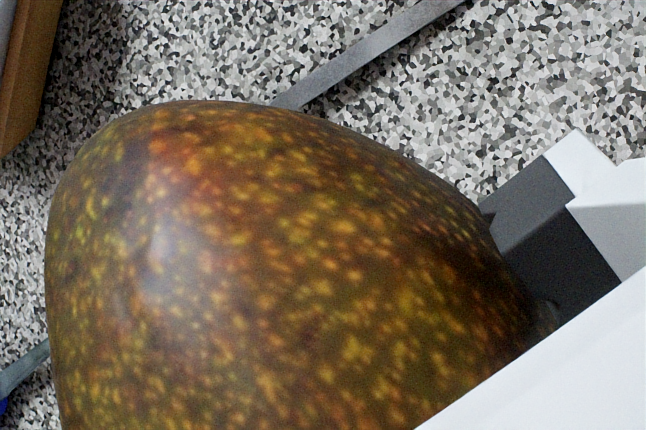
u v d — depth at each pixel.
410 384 0.092
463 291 0.100
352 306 0.095
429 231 0.102
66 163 0.410
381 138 0.344
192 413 0.094
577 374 0.051
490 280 0.103
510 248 0.089
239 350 0.093
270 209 0.101
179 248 0.101
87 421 0.103
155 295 0.100
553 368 0.053
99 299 0.105
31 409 0.444
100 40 0.392
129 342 0.100
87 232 0.111
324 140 0.111
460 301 0.099
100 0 0.389
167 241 0.102
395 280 0.097
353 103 0.347
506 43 0.319
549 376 0.052
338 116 0.350
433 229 0.103
